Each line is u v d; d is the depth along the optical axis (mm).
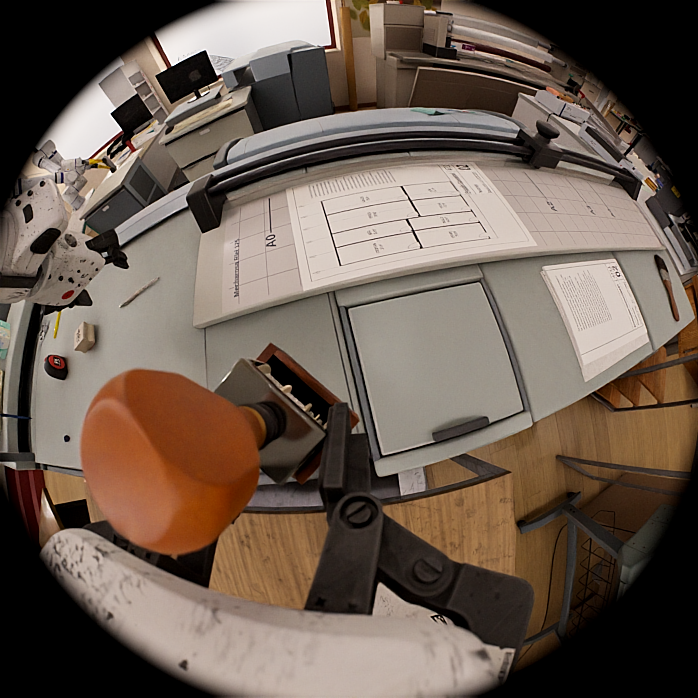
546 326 302
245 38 1122
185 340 350
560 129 810
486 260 326
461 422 283
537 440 1150
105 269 444
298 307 344
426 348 312
